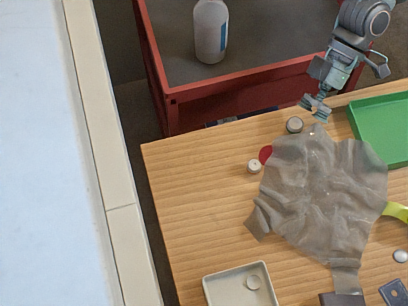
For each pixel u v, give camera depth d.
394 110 1.048
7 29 0.494
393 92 1.030
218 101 1.187
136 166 1.940
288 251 0.941
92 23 0.911
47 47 0.486
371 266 0.928
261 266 0.924
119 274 0.738
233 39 1.150
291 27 1.162
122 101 2.050
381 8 0.886
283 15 1.175
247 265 0.904
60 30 0.502
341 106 1.057
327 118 0.954
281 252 0.940
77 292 0.396
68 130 0.451
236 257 0.937
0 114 0.458
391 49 2.138
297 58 1.081
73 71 0.841
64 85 0.469
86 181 0.434
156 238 1.831
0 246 0.411
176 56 1.134
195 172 1.003
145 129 2.001
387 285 0.912
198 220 0.965
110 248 0.737
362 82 2.076
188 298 0.909
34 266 0.404
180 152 1.020
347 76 0.942
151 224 1.852
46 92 0.466
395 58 2.121
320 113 0.950
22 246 0.411
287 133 1.034
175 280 0.922
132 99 2.053
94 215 0.423
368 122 1.038
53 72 0.475
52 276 0.401
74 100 0.474
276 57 1.131
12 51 0.484
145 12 1.131
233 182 0.994
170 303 1.743
